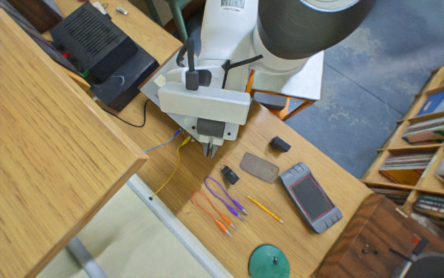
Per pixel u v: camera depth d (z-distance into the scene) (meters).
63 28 0.587
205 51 0.223
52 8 0.733
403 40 1.607
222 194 0.588
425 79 1.507
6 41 0.148
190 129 0.248
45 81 0.137
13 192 0.117
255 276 0.513
